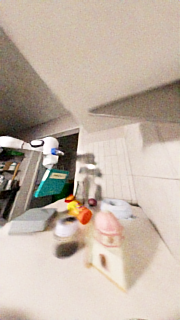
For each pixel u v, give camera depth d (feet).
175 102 0.283
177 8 0.179
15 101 3.549
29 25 0.200
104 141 2.704
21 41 0.224
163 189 0.636
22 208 3.475
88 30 0.207
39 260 0.562
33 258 0.575
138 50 0.240
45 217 0.884
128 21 0.194
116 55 0.250
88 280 0.458
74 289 0.422
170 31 0.208
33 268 0.515
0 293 0.407
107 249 0.510
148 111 0.310
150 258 0.579
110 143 2.585
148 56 0.252
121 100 0.388
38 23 0.197
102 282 0.450
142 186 1.203
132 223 0.985
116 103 0.394
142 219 1.072
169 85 0.317
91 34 0.213
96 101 0.410
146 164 0.938
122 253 0.492
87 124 0.603
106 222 0.601
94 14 0.186
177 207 0.497
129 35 0.214
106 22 0.196
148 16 0.188
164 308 0.364
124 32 0.209
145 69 0.284
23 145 1.791
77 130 3.711
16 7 0.178
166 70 0.286
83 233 0.817
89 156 2.716
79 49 0.238
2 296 0.397
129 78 0.311
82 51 0.242
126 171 2.088
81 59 0.259
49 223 0.978
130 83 0.328
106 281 0.454
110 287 0.430
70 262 0.551
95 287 0.430
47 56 0.253
